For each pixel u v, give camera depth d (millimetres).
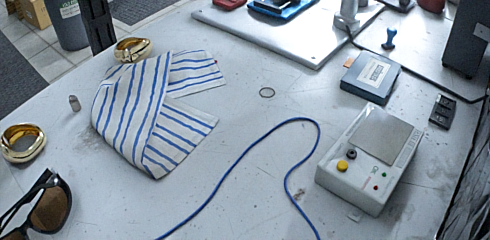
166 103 484
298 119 460
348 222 352
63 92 513
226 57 561
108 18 782
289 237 343
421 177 388
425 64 550
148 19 2385
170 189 387
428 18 673
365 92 478
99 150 427
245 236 345
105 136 432
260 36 582
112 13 2492
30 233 336
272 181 393
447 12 704
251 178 396
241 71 534
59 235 339
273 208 368
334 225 351
